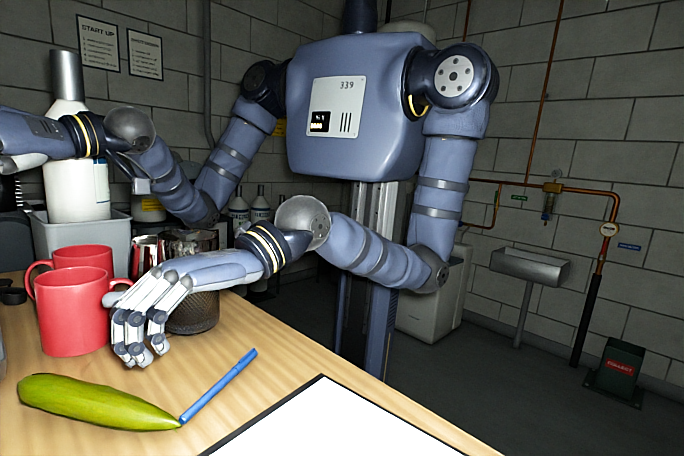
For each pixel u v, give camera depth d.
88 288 0.456
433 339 2.320
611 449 1.557
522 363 2.190
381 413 0.398
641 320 2.000
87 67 1.867
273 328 0.576
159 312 0.312
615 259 2.050
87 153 0.512
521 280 2.421
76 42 1.813
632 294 2.015
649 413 1.815
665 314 1.927
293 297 2.911
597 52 1.998
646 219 1.936
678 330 1.898
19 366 0.436
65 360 0.454
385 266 0.541
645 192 1.926
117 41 1.933
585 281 2.165
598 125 2.033
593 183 2.081
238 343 0.524
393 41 0.639
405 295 2.409
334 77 0.685
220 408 0.392
